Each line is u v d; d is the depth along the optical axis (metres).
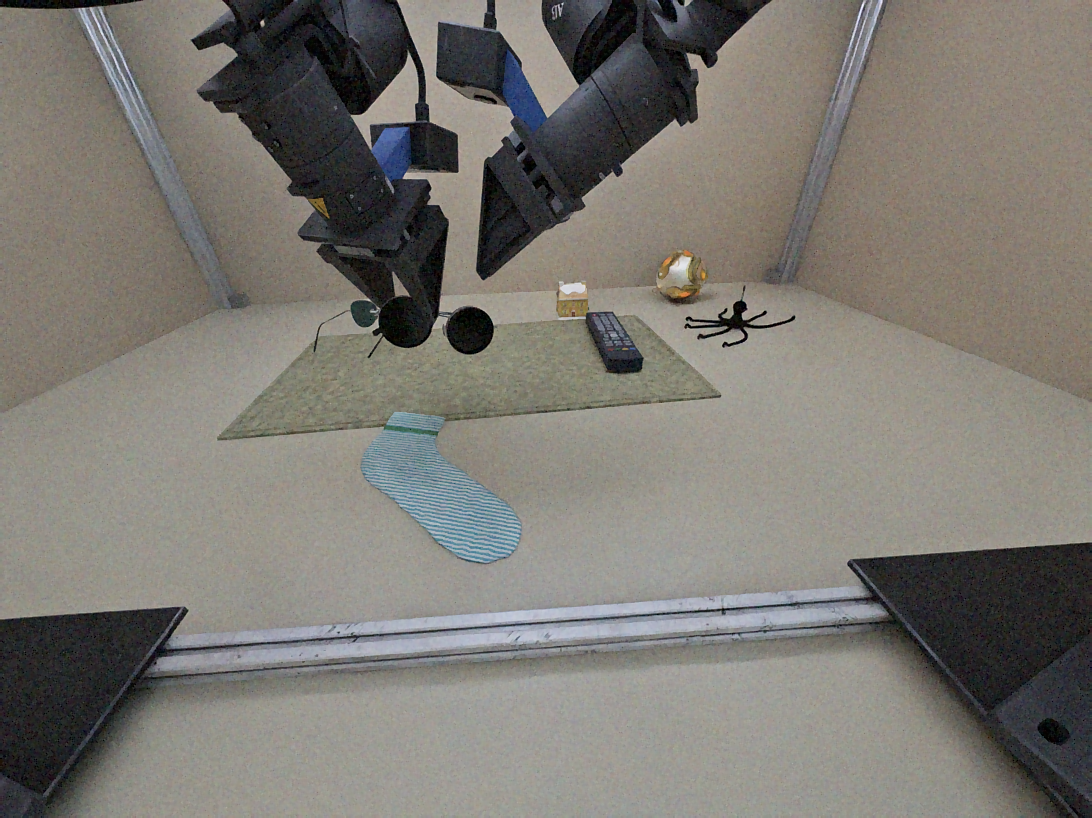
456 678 0.223
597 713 0.207
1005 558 0.250
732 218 0.860
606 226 0.854
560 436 0.421
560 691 0.216
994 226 0.530
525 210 0.305
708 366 0.556
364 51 0.251
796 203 0.851
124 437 0.444
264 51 0.208
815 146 0.792
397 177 0.325
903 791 0.178
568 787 0.183
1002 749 0.190
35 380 0.536
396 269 0.317
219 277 0.845
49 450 0.427
